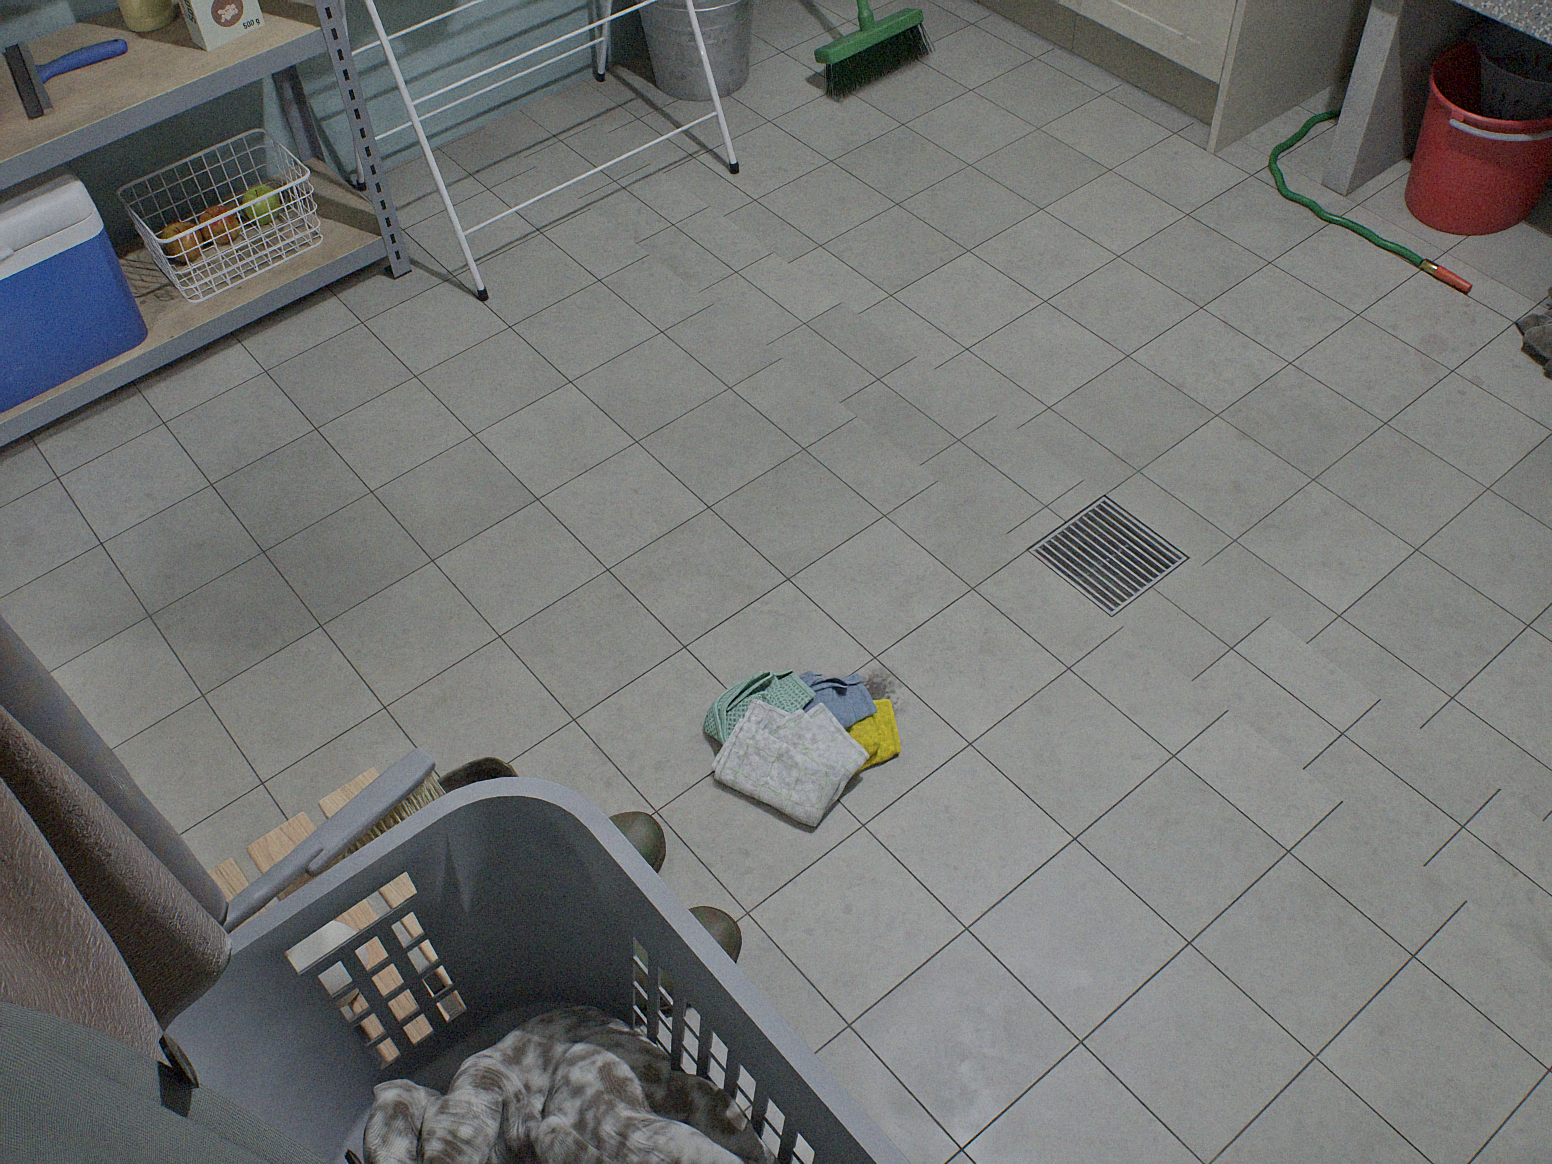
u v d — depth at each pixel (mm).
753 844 1918
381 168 2551
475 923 1217
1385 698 2029
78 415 2511
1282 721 2011
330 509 2340
